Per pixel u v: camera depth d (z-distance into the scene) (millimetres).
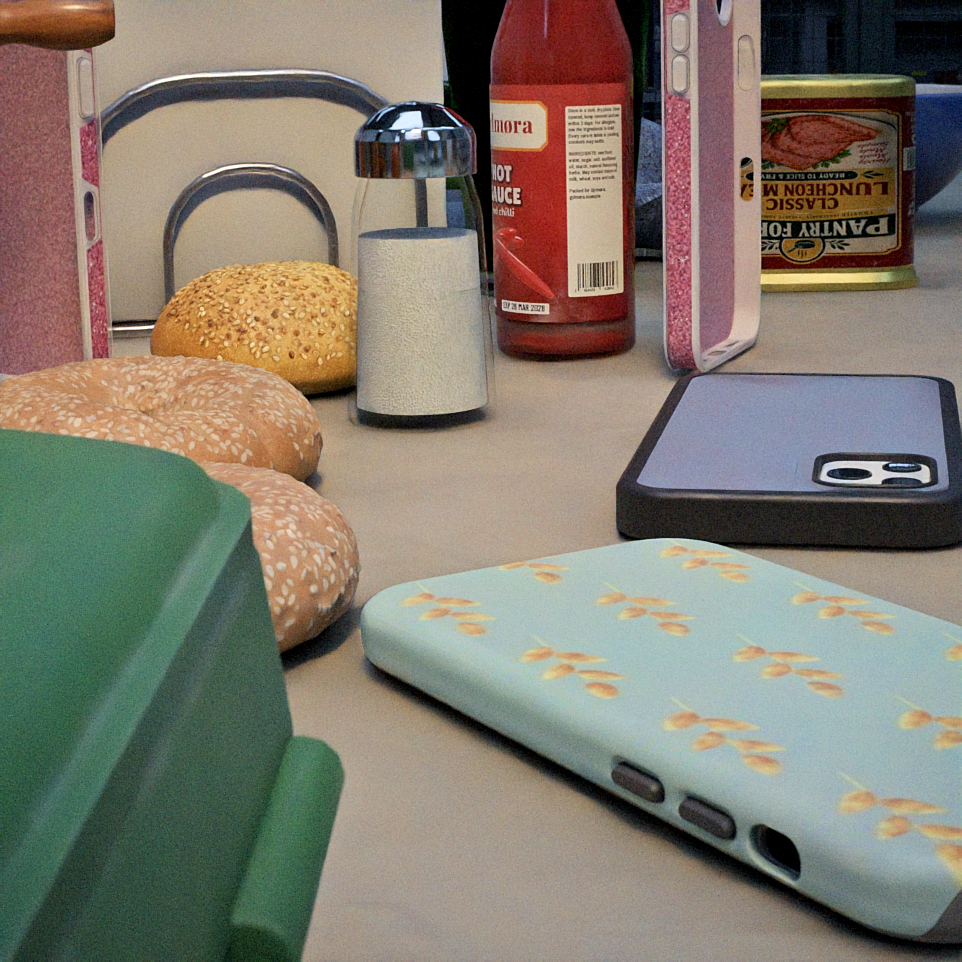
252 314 604
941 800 262
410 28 746
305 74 735
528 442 547
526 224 656
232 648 170
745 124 676
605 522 461
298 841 169
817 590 357
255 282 612
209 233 748
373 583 417
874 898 247
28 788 115
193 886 143
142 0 724
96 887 119
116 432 458
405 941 256
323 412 595
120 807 126
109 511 166
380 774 313
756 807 266
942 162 1016
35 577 145
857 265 817
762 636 332
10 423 462
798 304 784
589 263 656
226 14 731
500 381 636
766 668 316
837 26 5092
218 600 167
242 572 181
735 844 270
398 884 273
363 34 743
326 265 631
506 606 352
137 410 507
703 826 274
